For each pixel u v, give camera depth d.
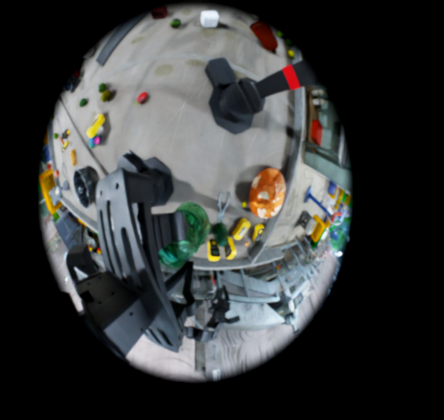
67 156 0.333
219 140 0.399
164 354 0.588
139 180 0.050
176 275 0.118
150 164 0.422
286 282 0.977
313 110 0.476
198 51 0.229
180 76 0.288
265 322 0.544
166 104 0.337
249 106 0.225
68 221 0.854
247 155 0.420
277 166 0.434
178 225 0.076
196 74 0.285
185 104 0.341
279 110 0.315
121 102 0.303
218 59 0.215
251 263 0.660
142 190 0.052
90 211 0.546
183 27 0.146
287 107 0.296
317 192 1.332
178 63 0.258
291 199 1.363
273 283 1.062
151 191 0.060
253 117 0.351
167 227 0.071
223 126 0.368
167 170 0.435
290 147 0.385
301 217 1.533
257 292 1.030
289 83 0.073
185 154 0.421
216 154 0.422
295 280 0.894
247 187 0.481
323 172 0.609
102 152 0.387
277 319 0.494
